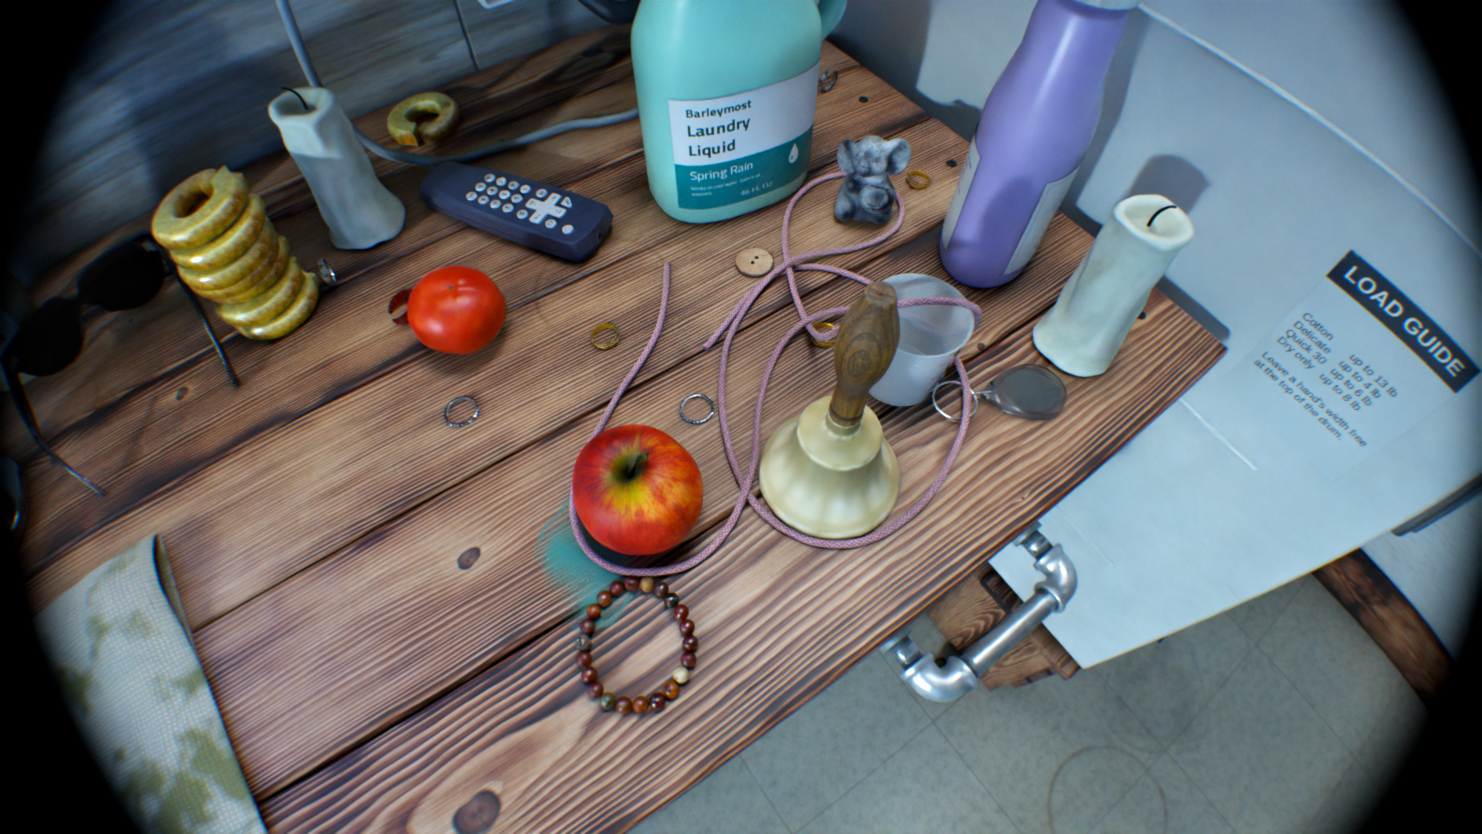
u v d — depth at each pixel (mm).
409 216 491
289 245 427
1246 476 508
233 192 360
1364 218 347
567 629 331
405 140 534
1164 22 391
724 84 395
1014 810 1034
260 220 375
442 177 484
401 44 543
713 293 453
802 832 1017
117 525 350
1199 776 1052
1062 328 412
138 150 462
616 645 327
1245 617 1206
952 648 1181
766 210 499
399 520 360
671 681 313
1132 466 615
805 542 355
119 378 407
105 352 418
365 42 523
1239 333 458
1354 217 352
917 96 617
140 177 478
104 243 479
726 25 371
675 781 294
